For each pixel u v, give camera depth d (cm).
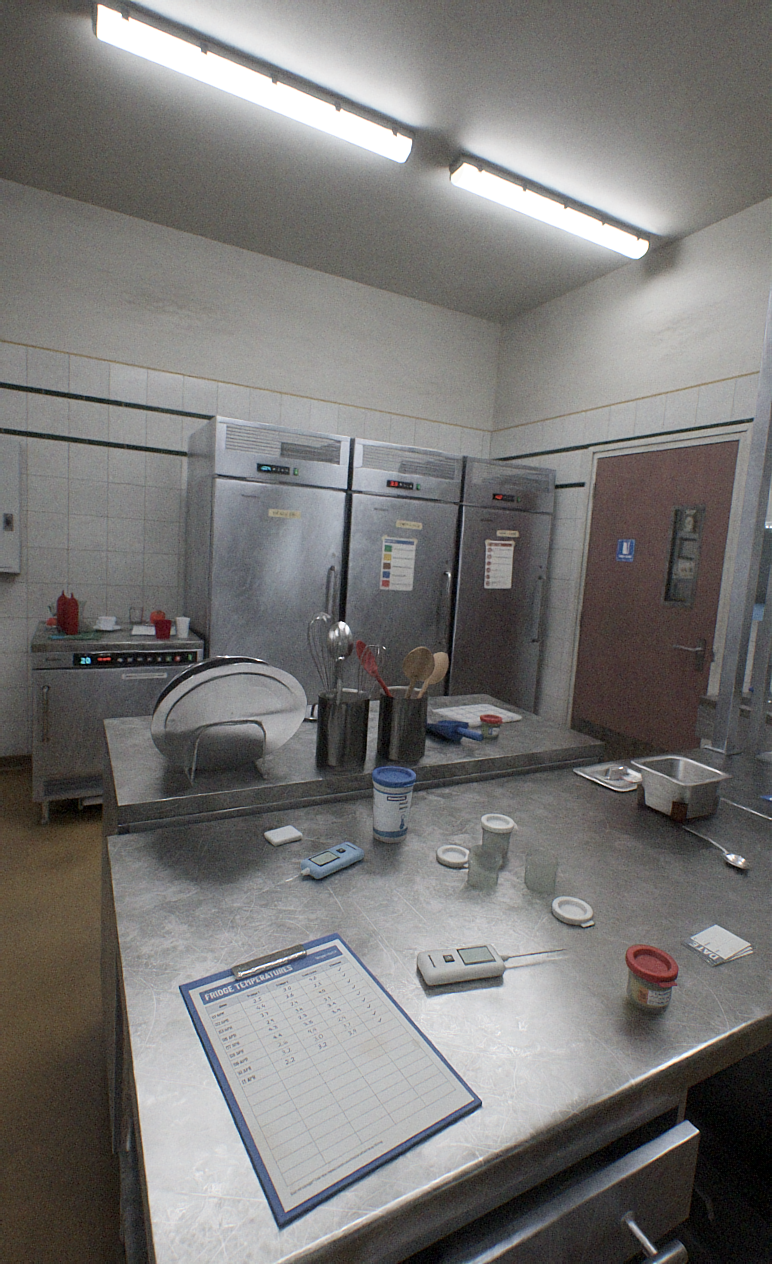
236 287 373.4
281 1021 72.0
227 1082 63.6
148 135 271.6
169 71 233.1
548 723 193.2
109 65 232.1
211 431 303.9
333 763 142.8
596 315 380.5
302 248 366.6
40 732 276.5
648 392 345.9
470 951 84.7
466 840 121.5
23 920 218.7
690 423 321.4
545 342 421.4
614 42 206.6
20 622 342.6
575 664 393.1
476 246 350.2
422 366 439.4
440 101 239.2
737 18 194.6
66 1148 139.6
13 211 317.4
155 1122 59.2
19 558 328.5
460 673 382.3
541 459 423.2
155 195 319.7
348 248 362.7
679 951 90.9
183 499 374.5
